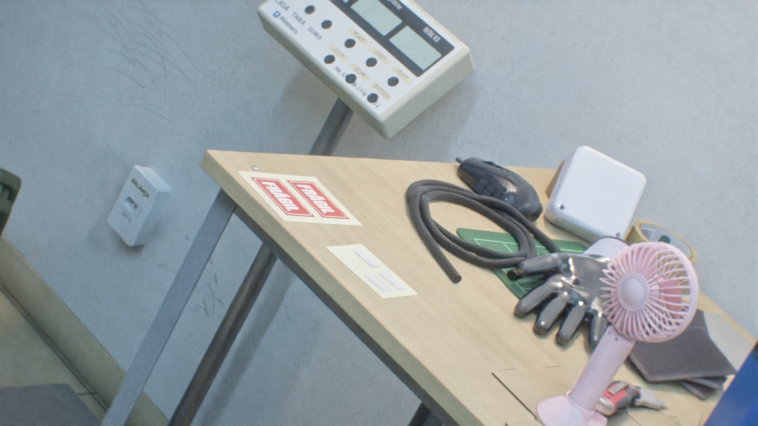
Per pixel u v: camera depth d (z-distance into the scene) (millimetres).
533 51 2989
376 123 2948
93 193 3588
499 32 3029
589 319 2473
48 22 3668
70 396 3380
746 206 2762
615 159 2896
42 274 3671
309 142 3266
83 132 3606
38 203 3680
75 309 3614
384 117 2936
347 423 3208
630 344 2185
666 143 2843
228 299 3376
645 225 2775
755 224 2753
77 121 3616
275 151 3313
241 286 3232
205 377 3286
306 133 3270
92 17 3595
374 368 3175
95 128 3586
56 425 3288
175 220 3457
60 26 3648
